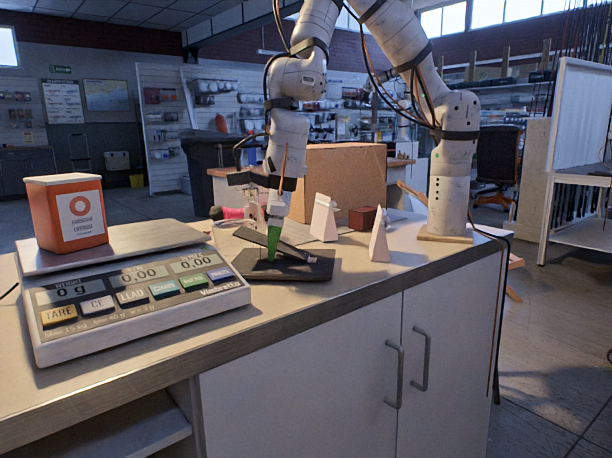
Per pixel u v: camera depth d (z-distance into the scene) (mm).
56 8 6937
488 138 5345
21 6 6791
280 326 594
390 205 3616
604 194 3997
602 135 3854
